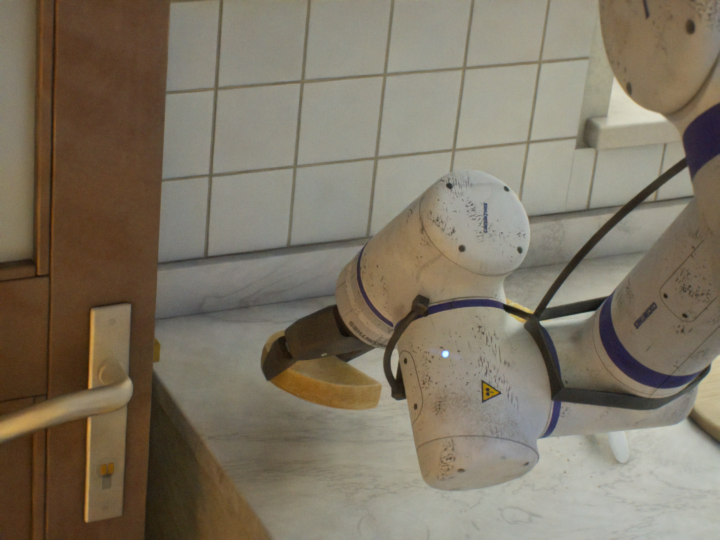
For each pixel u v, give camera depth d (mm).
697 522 1692
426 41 1960
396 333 1478
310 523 1632
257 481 1686
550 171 2119
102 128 1506
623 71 1021
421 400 1472
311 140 1952
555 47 2042
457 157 2050
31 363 1579
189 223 1931
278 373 1731
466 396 1452
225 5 1833
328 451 1744
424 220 1474
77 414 1546
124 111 1508
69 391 1609
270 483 1685
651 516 1694
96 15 1458
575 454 1781
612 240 2192
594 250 2186
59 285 1556
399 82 1969
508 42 2009
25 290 1544
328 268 2021
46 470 1640
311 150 1958
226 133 1901
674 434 1834
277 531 1616
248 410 1799
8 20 1446
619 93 2202
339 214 2013
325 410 1813
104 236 1554
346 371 1759
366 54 1934
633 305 1406
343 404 1736
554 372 1466
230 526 1734
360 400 1741
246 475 1693
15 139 1495
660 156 2184
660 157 2185
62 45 1457
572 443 1800
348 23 1906
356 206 2018
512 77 2033
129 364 1625
